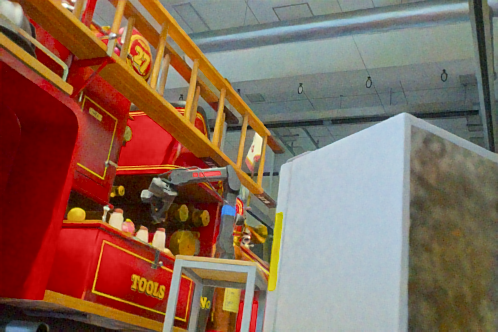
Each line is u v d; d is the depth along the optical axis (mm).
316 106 13173
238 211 4253
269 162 16689
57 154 2123
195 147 3202
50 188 2071
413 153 1207
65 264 2186
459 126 13252
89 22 2561
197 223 3518
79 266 2158
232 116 3615
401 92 12148
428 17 7800
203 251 3539
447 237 1198
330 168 1390
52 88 1969
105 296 2208
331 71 10416
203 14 10429
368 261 1183
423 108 11537
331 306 1238
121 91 2679
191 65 11731
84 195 2558
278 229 1514
